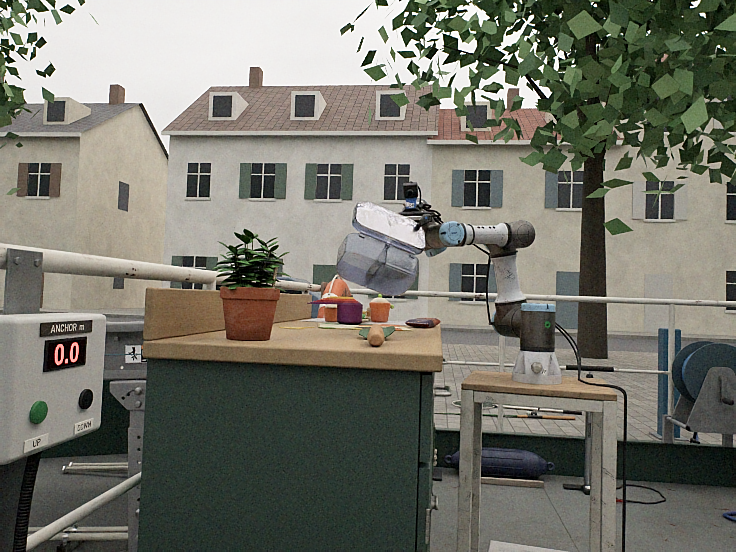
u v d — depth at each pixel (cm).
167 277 111.7
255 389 96.9
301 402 95.9
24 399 64.4
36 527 209.8
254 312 103.7
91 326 76.2
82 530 207.9
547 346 149.9
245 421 96.8
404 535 92.8
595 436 159.6
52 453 313.4
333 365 93.6
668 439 304.5
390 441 93.9
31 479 70.2
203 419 97.7
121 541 212.6
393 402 94.1
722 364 281.8
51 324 68.3
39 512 237.3
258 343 99.4
